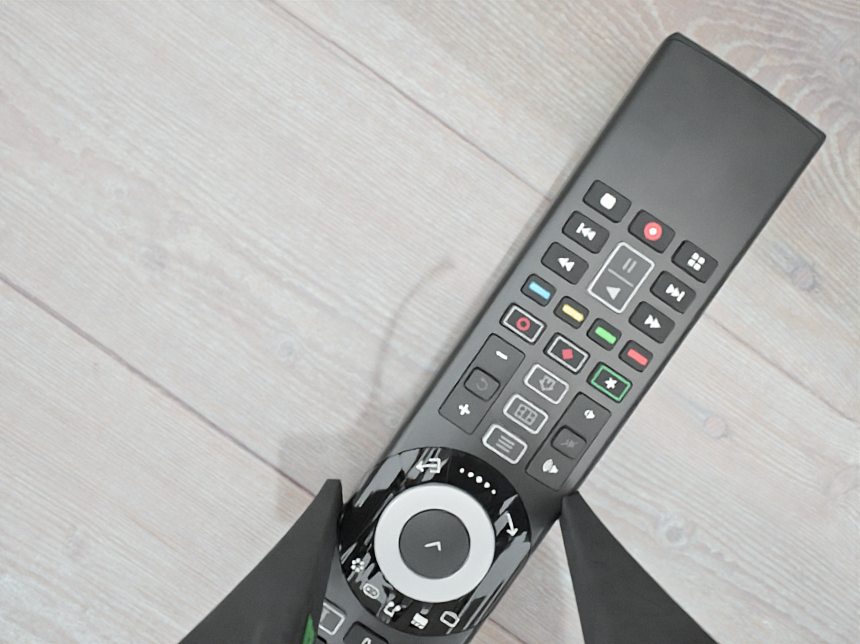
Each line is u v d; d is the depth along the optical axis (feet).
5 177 0.610
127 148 0.607
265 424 0.621
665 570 0.625
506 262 0.609
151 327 0.617
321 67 0.600
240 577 0.631
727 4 0.591
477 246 0.608
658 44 0.594
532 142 0.601
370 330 0.614
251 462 0.624
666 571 0.625
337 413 0.620
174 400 0.621
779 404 0.613
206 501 0.627
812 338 0.609
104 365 0.620
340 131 0.603
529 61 0.597
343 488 0.624
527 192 0.604
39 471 0.627
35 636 0.638
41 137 0.608
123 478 0.627
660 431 0.616
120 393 0.622
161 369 0.620
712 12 0.592
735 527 0.621
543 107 0.599
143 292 0.615
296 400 0.620
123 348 0.619
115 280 0.615
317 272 0.612
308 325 0.615
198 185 0.608
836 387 0.611
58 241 0.613
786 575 0.623
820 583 0.623
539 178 0.603
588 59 0.596
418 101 0.601
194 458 0.624
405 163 0.604
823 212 0.602
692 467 0.618
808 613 0.625
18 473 0.628
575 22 0.594
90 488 0.628
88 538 0.631
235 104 0.603
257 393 0.620
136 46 0.601
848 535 0.620
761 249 0.605
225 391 0.620
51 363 0.621
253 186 0.608
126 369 0.620
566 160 0.602
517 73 0.598
